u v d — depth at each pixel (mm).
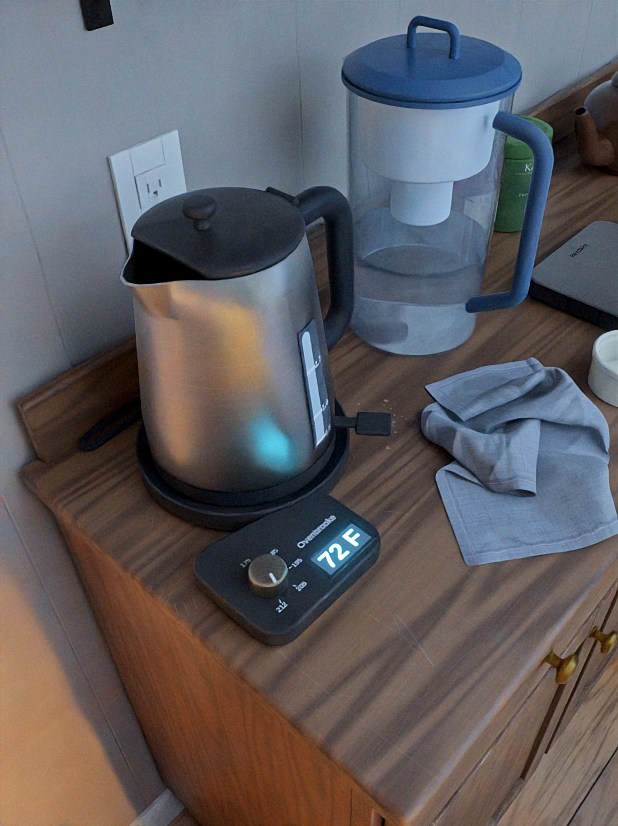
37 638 816
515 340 783
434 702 502
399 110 607
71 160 584
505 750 828
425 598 561
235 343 510
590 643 890
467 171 645
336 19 722
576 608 554
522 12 954
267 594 535
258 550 570
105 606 783
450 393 718
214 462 571
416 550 593
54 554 776
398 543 598
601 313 778
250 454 567
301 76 723
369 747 481
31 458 694
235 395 534
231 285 486
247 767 720
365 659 526
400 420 700
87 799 1056
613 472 646
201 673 652
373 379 744
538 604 554
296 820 696
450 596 561
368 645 534
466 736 485
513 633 537
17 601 767
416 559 587
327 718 496
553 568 577
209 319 498
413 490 638
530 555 584
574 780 1302
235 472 577
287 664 525
